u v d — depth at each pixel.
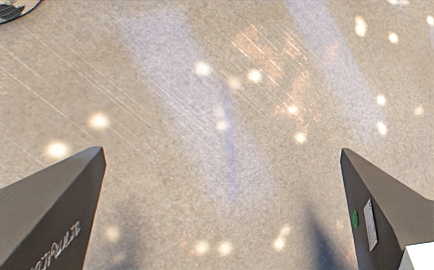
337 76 0.222
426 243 0.086
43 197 0.075
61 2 0.162
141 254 0.156
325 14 0.228
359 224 0.115
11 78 0.148
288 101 0.203
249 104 0.192
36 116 0.149
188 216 0.167
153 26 0.178
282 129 0.198
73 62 0.159
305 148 0.202
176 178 0.168
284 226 0.187
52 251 0.073
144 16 0.177
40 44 0.155
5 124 0.144
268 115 0.196
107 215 0.153
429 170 0.240
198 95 0.181
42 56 0.154
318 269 0.191
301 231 0.191
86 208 0.090
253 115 0.192
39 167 0.146
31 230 0.066
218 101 0.185
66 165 0.088
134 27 0.174
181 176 0.169
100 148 0.099
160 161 0.167
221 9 0.196
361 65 0.232
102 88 0.162
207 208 0.172
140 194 0.160
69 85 0.156
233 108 0.188
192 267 0.164
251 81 0.195
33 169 0.145
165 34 0.180
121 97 0.165
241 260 0.174
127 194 0.158
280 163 0.193
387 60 0.244
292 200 0.192
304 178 0.198
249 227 0.179
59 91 0.154
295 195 0.193
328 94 0.216
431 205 0.105
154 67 0.174
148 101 0.170
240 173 0.182
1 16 0.147
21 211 0.070
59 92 0.154
